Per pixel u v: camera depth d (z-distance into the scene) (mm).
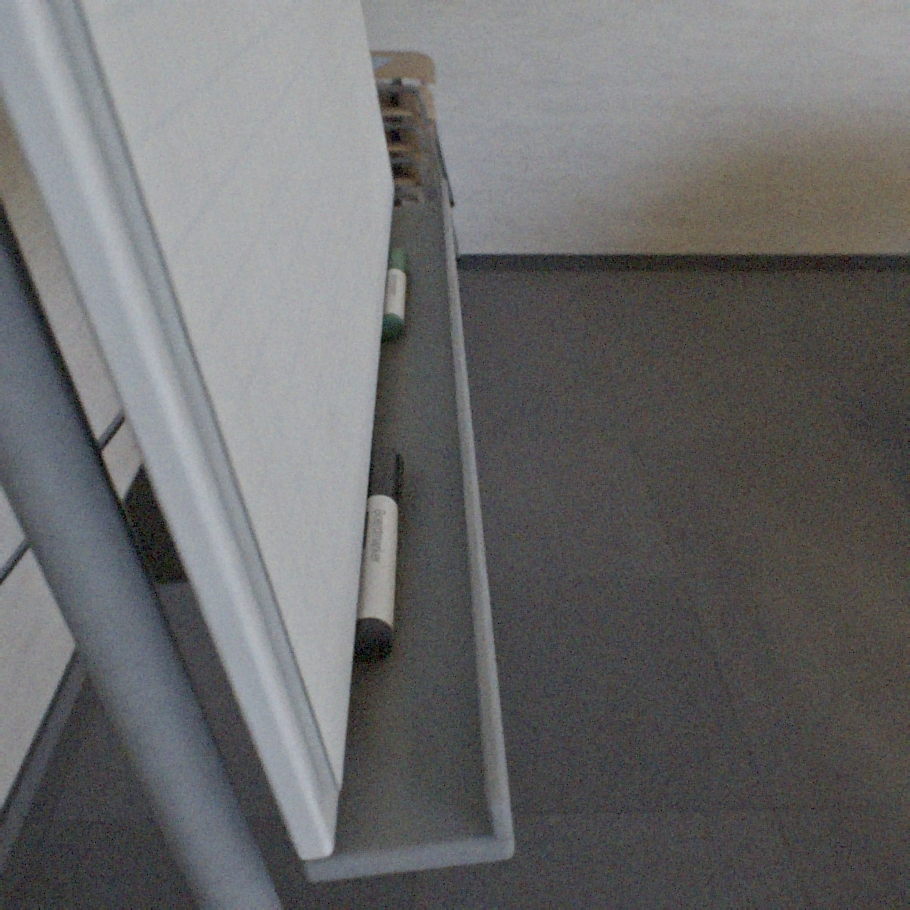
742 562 1714
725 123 2815
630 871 1165
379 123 792
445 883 1147
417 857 279
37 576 1280
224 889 287
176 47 214
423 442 486
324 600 292
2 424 202
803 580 1671
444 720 320
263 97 307
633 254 3027
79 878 1146
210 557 214
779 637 1540
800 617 1584
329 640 291
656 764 1310
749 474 1979
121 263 177
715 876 1160
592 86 2744
